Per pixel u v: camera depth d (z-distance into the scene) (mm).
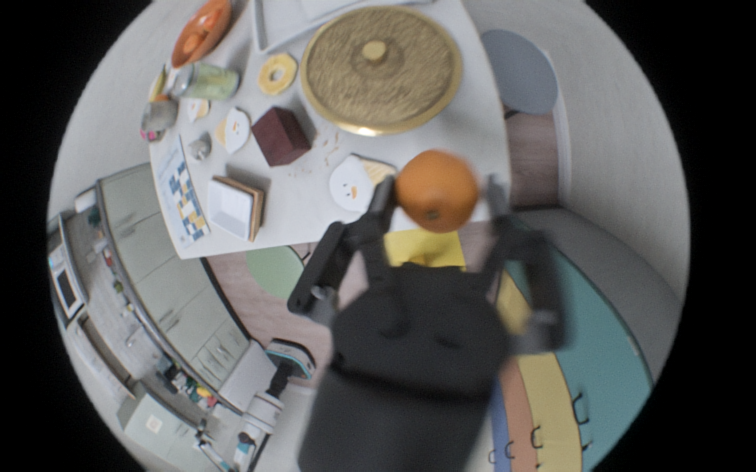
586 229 502
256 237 364
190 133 293
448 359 62
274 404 1191
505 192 100
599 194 462
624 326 130
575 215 637
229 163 309
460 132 231
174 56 156
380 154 265
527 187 847
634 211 243
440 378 59
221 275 1588
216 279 1636
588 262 352
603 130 314
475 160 242
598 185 458
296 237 346
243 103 256
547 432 237
